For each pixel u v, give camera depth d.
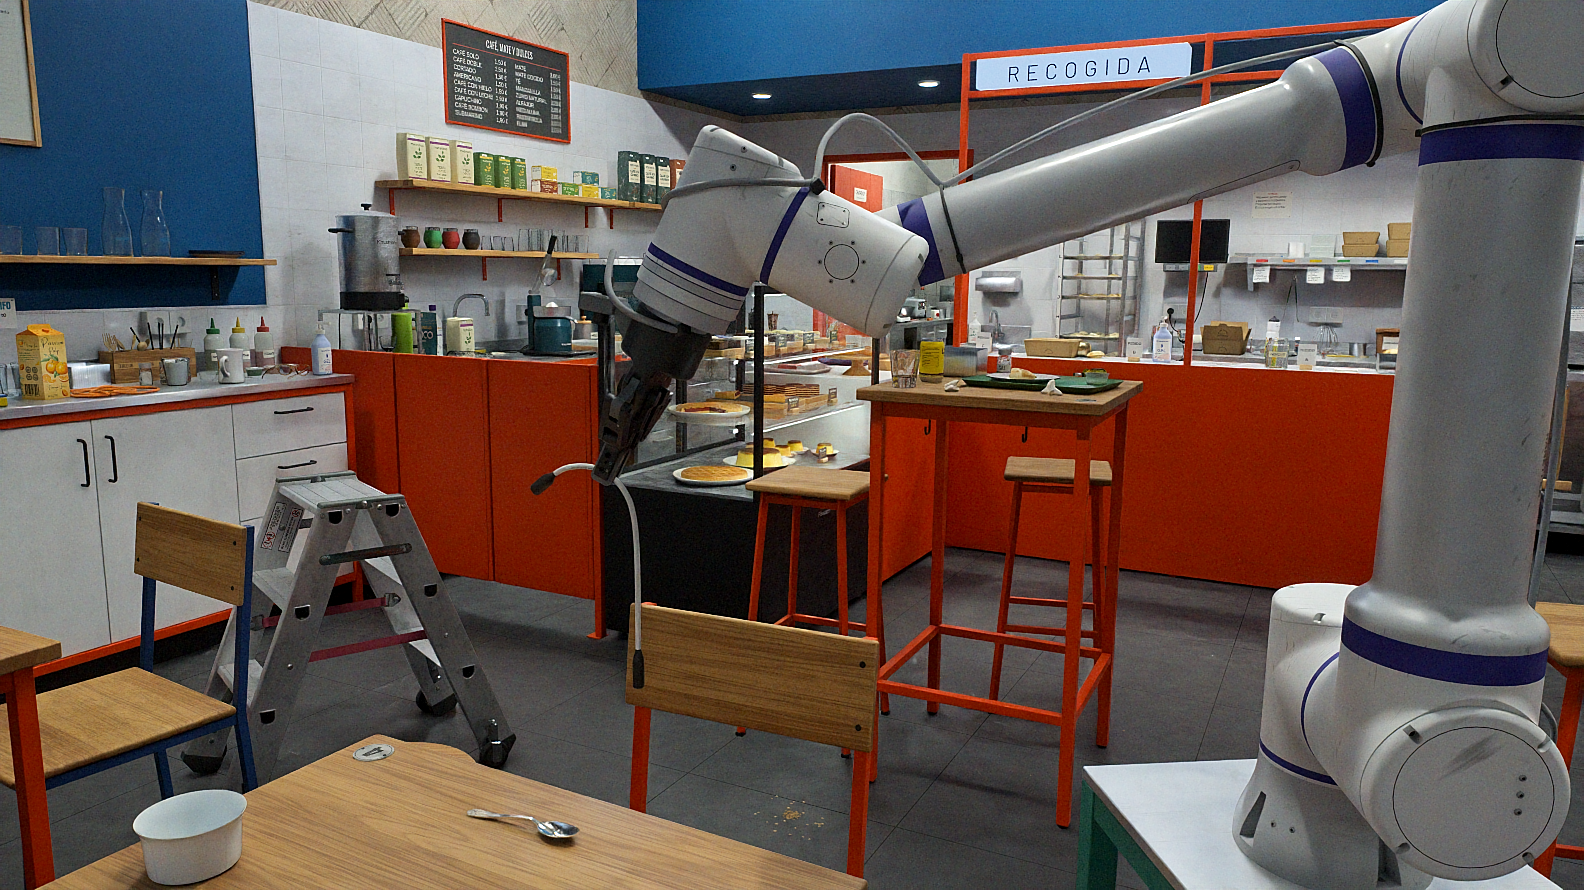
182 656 3.739
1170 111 6.421
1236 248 6.357
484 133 5.493
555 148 5.982
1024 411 2.544
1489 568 0.895
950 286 10.763
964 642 3.967
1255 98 1.018
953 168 9.944
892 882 2.404
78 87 3.755
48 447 3.260
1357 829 1.111
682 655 1.650
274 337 4.519
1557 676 3.692
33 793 1.745
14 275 3.624
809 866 1.103
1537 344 0.867
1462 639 0.891
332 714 3.270
